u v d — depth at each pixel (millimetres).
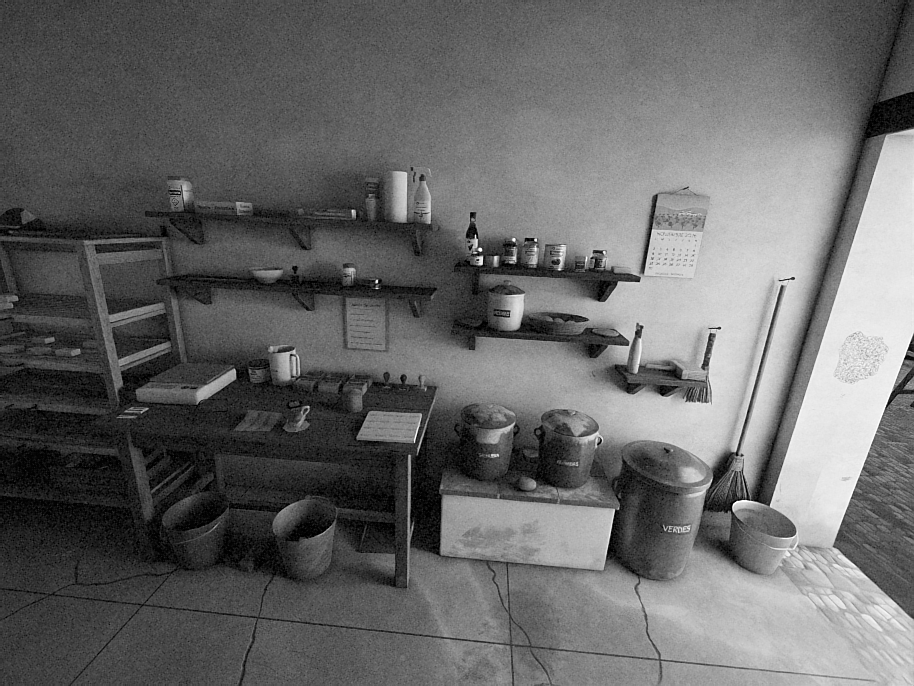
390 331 2153
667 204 1865
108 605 1704
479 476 1983
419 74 1802
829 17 1637
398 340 2164
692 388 2064
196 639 1588
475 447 1936
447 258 2022
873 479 2882
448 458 2166
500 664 1553
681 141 1802
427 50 1773
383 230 2007
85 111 1945
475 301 2073
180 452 2470
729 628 1737
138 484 1803
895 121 1611
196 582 1833
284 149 1932
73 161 2017
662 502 1828
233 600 1757
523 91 1793
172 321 2171
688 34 1688
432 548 2092
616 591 1892
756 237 1891
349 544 2092
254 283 1950
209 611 1702
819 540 2207
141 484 1820
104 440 2035
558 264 1854
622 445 2244
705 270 1950
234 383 2114
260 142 1931
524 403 2214
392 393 2086
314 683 1458
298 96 1862
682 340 2055
